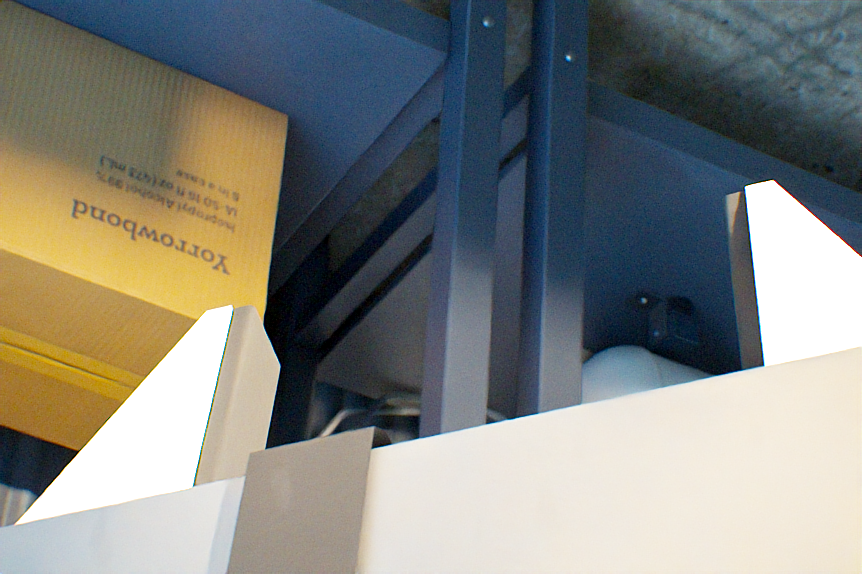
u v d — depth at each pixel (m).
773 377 0.103
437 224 1.676
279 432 2.110
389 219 2.031
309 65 1.795
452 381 1.564
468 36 1.758
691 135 1.877
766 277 0.153
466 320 1.600
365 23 1.748
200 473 0.158
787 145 2.108
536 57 1.824
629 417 0.104
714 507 0.097
